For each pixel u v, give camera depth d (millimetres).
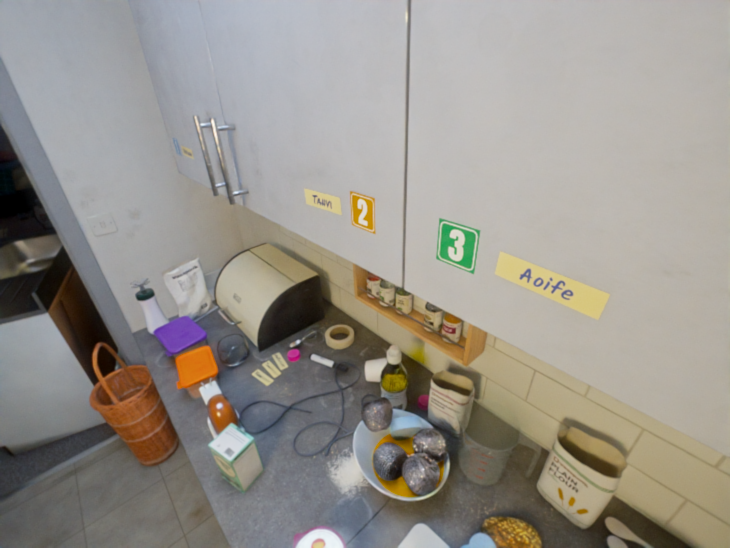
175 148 1025
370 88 367
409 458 654
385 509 679
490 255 330
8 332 1514
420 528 632
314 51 411
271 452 793
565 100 237
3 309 1558
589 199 249
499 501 684
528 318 324
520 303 324
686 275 221
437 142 329
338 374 999
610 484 555
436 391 785
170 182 1549
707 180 197
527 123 261
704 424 244
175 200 1590
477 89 281
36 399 1694
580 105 232
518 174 281
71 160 1290
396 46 323
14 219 5135
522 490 701
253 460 715
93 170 1346
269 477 742
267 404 913
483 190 311
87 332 1926
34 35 1110
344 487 718
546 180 266
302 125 486
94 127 1301
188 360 967
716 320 218
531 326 324
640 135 213
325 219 532
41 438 1789
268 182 634
